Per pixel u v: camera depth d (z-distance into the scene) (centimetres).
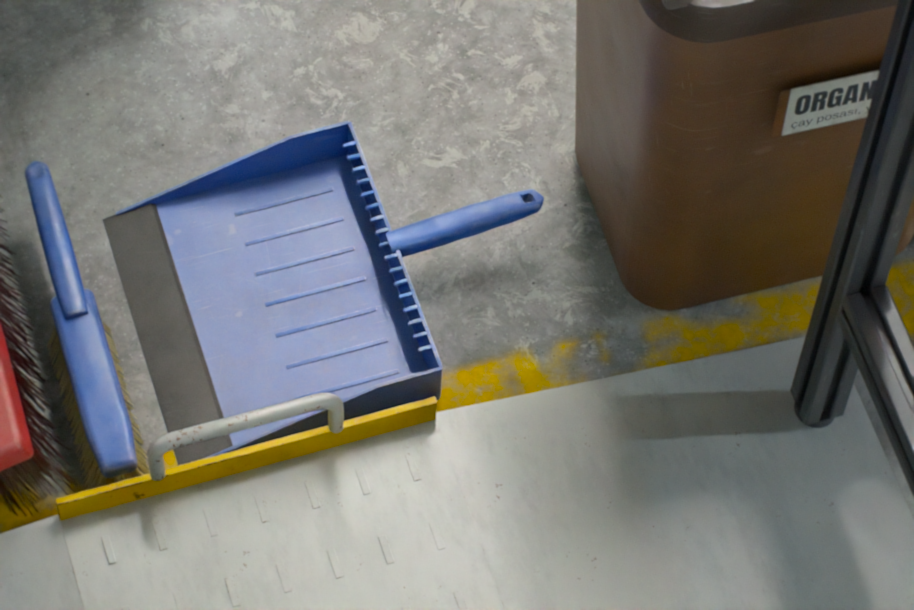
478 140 222.5
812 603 199.6
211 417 207.4
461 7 229.7
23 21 227.5
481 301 214.5
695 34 176.8
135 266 214.7
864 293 192.4
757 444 206.6
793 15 177.3
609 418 205.7
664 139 191.7
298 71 225.6
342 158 220.8
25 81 224.2
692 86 184.4
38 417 201.9
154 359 210.5
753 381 209.8
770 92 187.5
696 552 200.4
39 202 209.2
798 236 208.8
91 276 214.5
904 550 203.4
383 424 201.1
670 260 206.8
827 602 199.8
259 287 214.0
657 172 196.2
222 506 198.7
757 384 209.7
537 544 198.6
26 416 205.2
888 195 181.6
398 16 229.0
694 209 199.9
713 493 203.5
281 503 199.0
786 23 177.8
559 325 213.5
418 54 226.9
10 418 194.1
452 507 199.4
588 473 202.7
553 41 228.1
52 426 204.4
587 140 214.6
